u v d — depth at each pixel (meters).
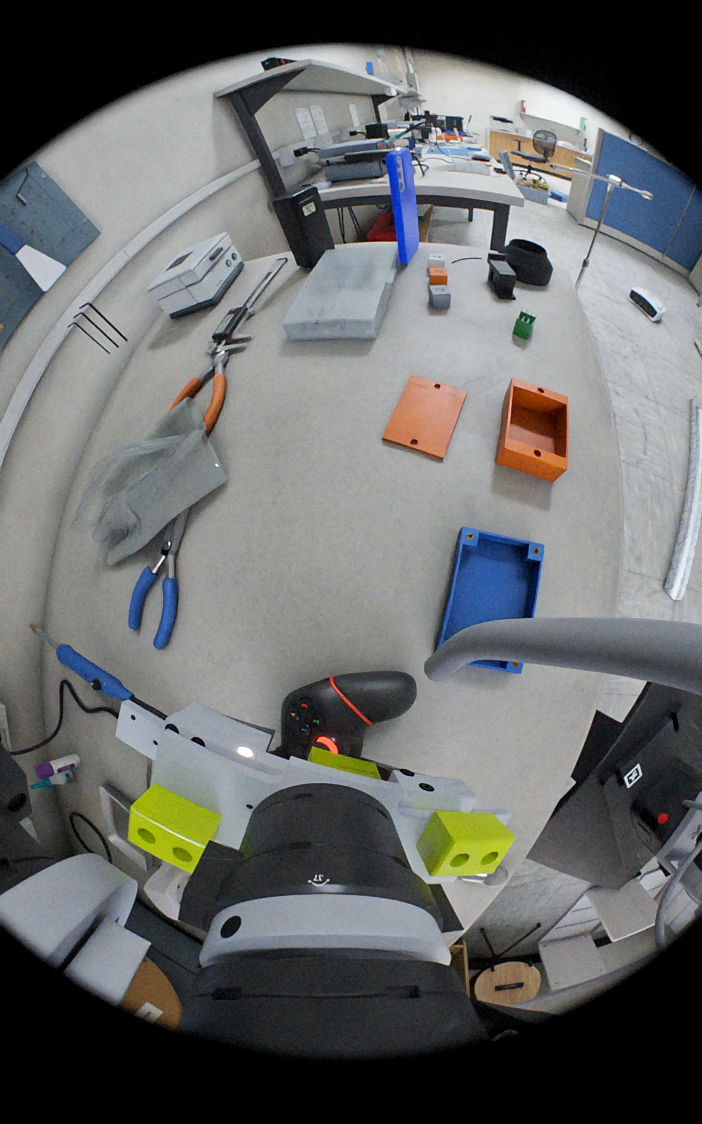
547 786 0.154
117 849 0.215
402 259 0.254
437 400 0.220
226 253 0.286
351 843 0.053
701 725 0.134
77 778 0.248
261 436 0.254
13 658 0.242
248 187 0.344
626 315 0.874
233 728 0.113
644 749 0.149
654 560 0.735
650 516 0.761
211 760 0.081
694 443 0.687
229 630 0.229
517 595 0.187
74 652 0.218
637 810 0.124
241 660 0.222
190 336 0.320
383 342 0.247
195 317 0.331
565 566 0.184
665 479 0.755
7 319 0.121
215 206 0.316
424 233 1.042
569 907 0.455
